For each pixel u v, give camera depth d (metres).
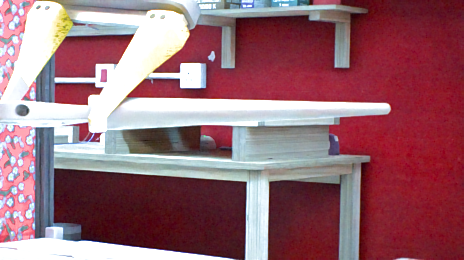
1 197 1.567
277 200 3.765
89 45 4.266
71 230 3.893
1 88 1.557
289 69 3.717
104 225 4.252
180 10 0.768
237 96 3.851
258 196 3.097
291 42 3.709
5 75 1.562
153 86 4.079
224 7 3.669
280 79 3.740
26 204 1.606
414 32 3.434
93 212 4.284
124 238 4.192
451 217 3.381
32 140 1.610
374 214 3.541
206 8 3.713
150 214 4.110
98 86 4.204
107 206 4.239
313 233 3.682
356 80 3.564
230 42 3.825
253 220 3.110
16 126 1.583
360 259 3.578
